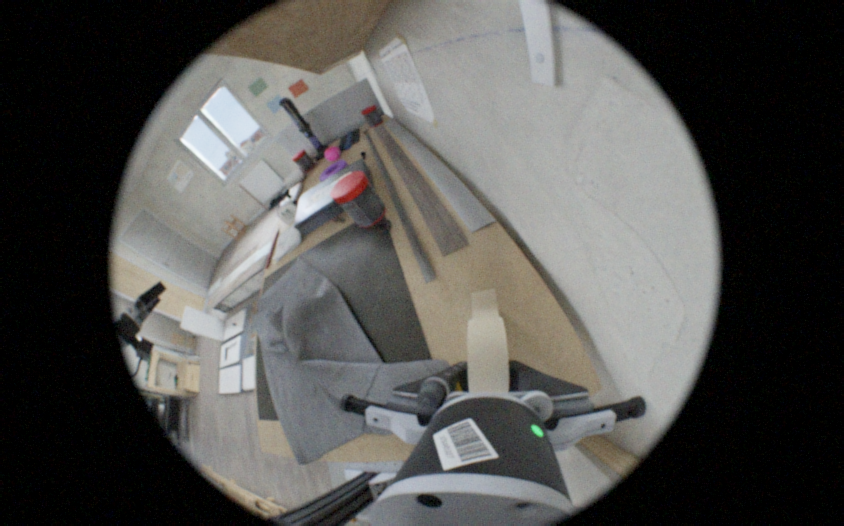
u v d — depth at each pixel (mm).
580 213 132
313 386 252
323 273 375
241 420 1039
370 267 337
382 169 506
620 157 70
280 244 510
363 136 757
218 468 775
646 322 87
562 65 63
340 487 251
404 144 549
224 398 1228
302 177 717
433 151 530
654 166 50
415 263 308
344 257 375
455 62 155
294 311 307
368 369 235
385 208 396
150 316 1380
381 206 380
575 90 69
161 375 1187
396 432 81
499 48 92
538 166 156
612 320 131
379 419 89
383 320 277
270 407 258
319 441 203
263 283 455
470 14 79
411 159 483
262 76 1438
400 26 173
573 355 168
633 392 102
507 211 283
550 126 111
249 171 2419
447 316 248
